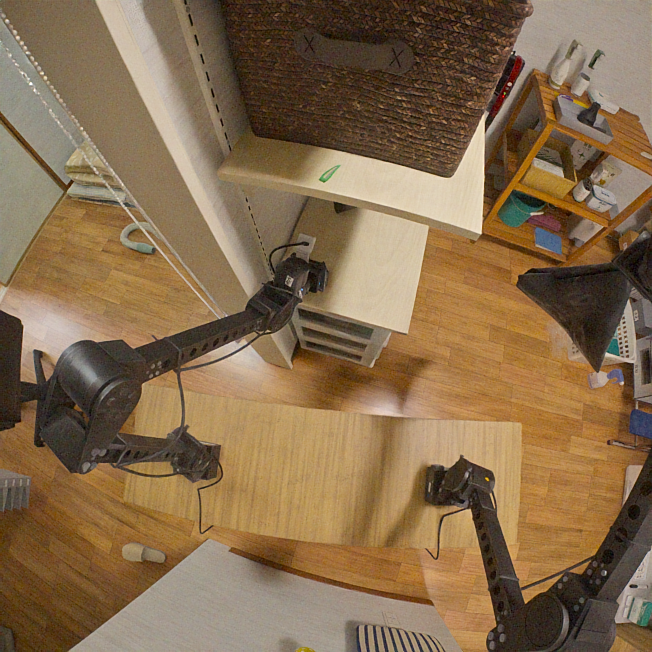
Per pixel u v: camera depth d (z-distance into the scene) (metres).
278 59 0.322
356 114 0.378
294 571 1.229
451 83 0.295
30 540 1.205
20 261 1.820
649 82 0.964
